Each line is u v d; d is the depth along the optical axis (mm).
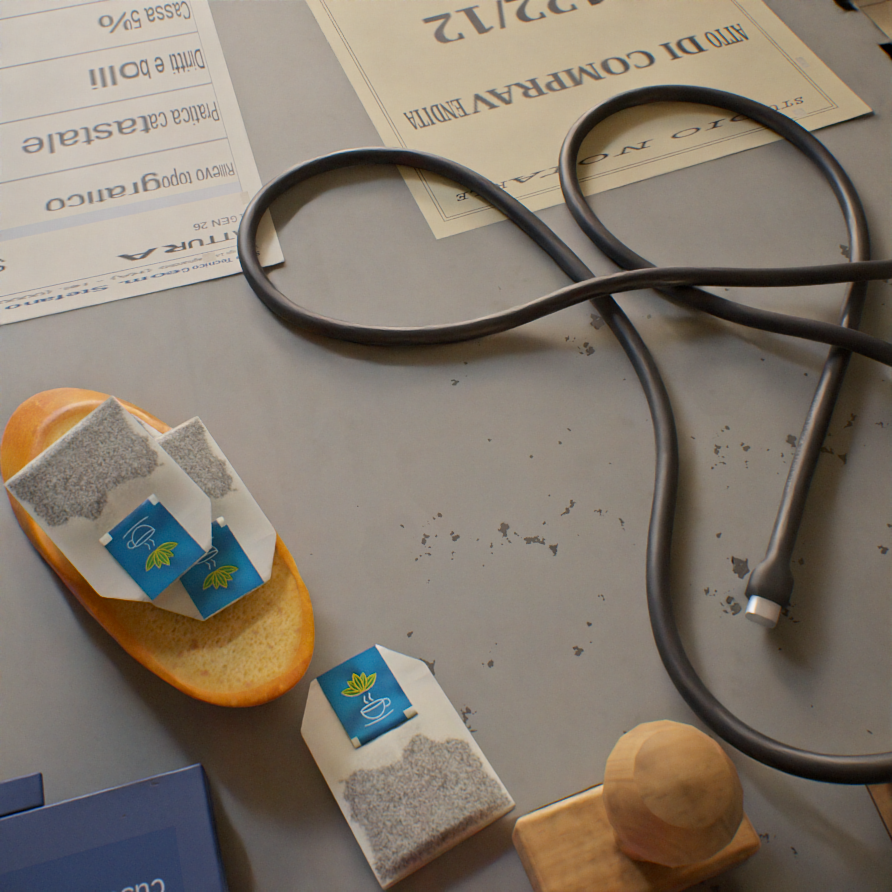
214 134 486
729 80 496
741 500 367
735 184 457
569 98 492
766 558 344
